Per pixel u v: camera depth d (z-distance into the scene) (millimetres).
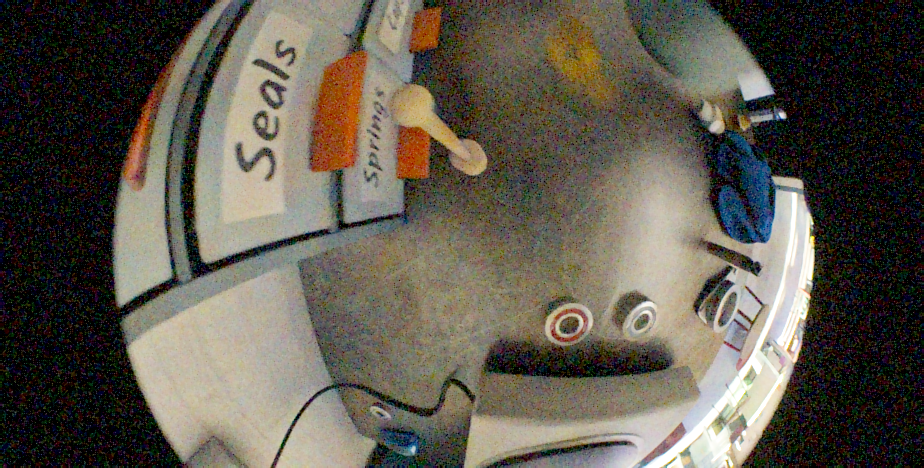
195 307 79
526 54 116
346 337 225
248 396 118
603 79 107
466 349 189
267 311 171
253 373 135
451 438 240
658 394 110
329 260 201
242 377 119
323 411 237
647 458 794
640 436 102
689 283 125
